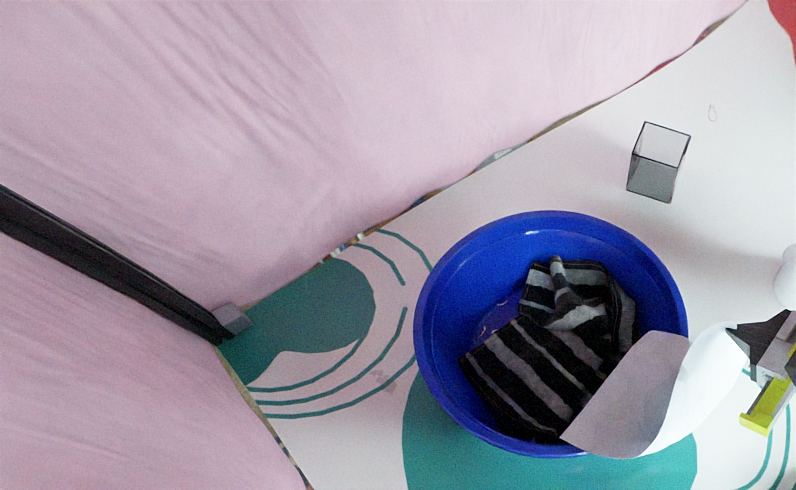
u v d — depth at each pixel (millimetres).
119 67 505
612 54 779
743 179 825
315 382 679
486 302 711
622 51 788
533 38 676
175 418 439
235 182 576
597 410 604
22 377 360
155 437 402
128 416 393
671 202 800
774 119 866
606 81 813
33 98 505
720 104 864
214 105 537
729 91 873
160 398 447
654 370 614
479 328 714
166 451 403
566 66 747
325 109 579
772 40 904
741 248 789
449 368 642
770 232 802
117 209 559
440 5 588
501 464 673
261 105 553
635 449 586
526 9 647
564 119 1747
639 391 607
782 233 804
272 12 522
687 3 822
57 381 374
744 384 732
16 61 495
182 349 595
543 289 710
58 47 494
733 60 889
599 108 838
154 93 518
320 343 693
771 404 497
